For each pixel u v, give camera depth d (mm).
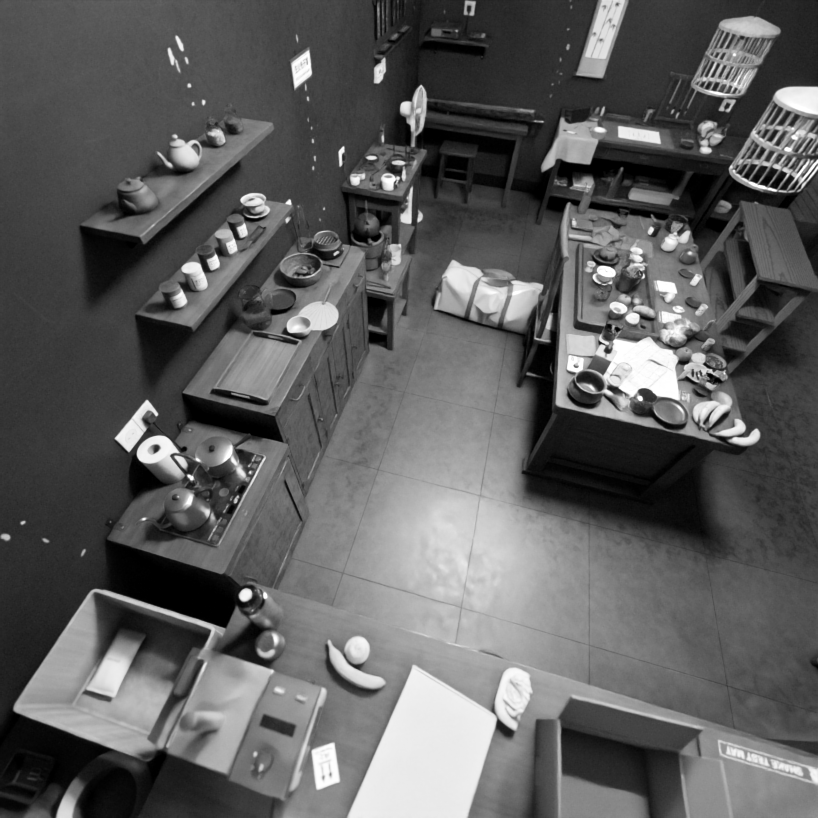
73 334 1148
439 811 892
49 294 1060
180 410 1665
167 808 912
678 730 841
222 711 912
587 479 2380
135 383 1405
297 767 874
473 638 1927
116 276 1238
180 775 945
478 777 926
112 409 1336
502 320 3031
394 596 2023
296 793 933
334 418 2444
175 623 1355
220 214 1628
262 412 1600
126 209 1114
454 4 3434
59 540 1256
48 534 1215
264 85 1710
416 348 3012
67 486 1240
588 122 3592
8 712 1223
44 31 918
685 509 2340
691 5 3101
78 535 1320
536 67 3610
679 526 2279
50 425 1144
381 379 2829
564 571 2118
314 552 2135
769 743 1012
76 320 1147
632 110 3667
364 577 2070
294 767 836
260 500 1527
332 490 2339
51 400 1130
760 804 939
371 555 2135
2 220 923
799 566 2172
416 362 2931
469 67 3730
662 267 2468
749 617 2019
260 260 1984
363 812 888
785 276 2319
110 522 1432
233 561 1425
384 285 2621
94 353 1225
